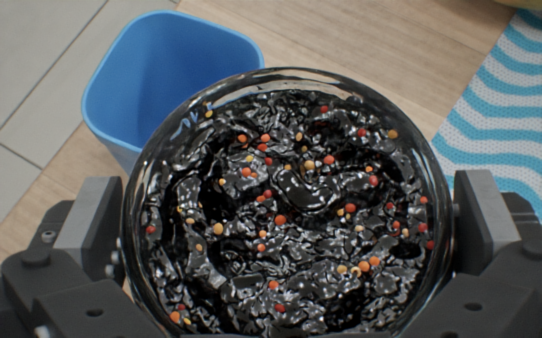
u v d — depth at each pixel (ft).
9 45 5.295
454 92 1.700
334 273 0.664
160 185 0.699
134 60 1.455
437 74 1.718
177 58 1.495
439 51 1.738
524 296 0.495
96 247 0.623
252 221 0.694
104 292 0.511
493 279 0.547
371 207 0.699
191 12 1.815
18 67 5.228
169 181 0.701
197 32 1.428
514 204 0.676
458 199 0.695
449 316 0.480
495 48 1.728
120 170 1.687
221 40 1.417
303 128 0.710
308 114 0.708
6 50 5.283
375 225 0.693
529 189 1.608
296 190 0.690
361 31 1.768
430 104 1.694
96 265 0.621
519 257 0.569
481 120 1.669
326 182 0.696
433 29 1.758
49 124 5.062
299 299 0.660
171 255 0.686
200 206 0.693
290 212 0.695
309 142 0.713
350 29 1.771
